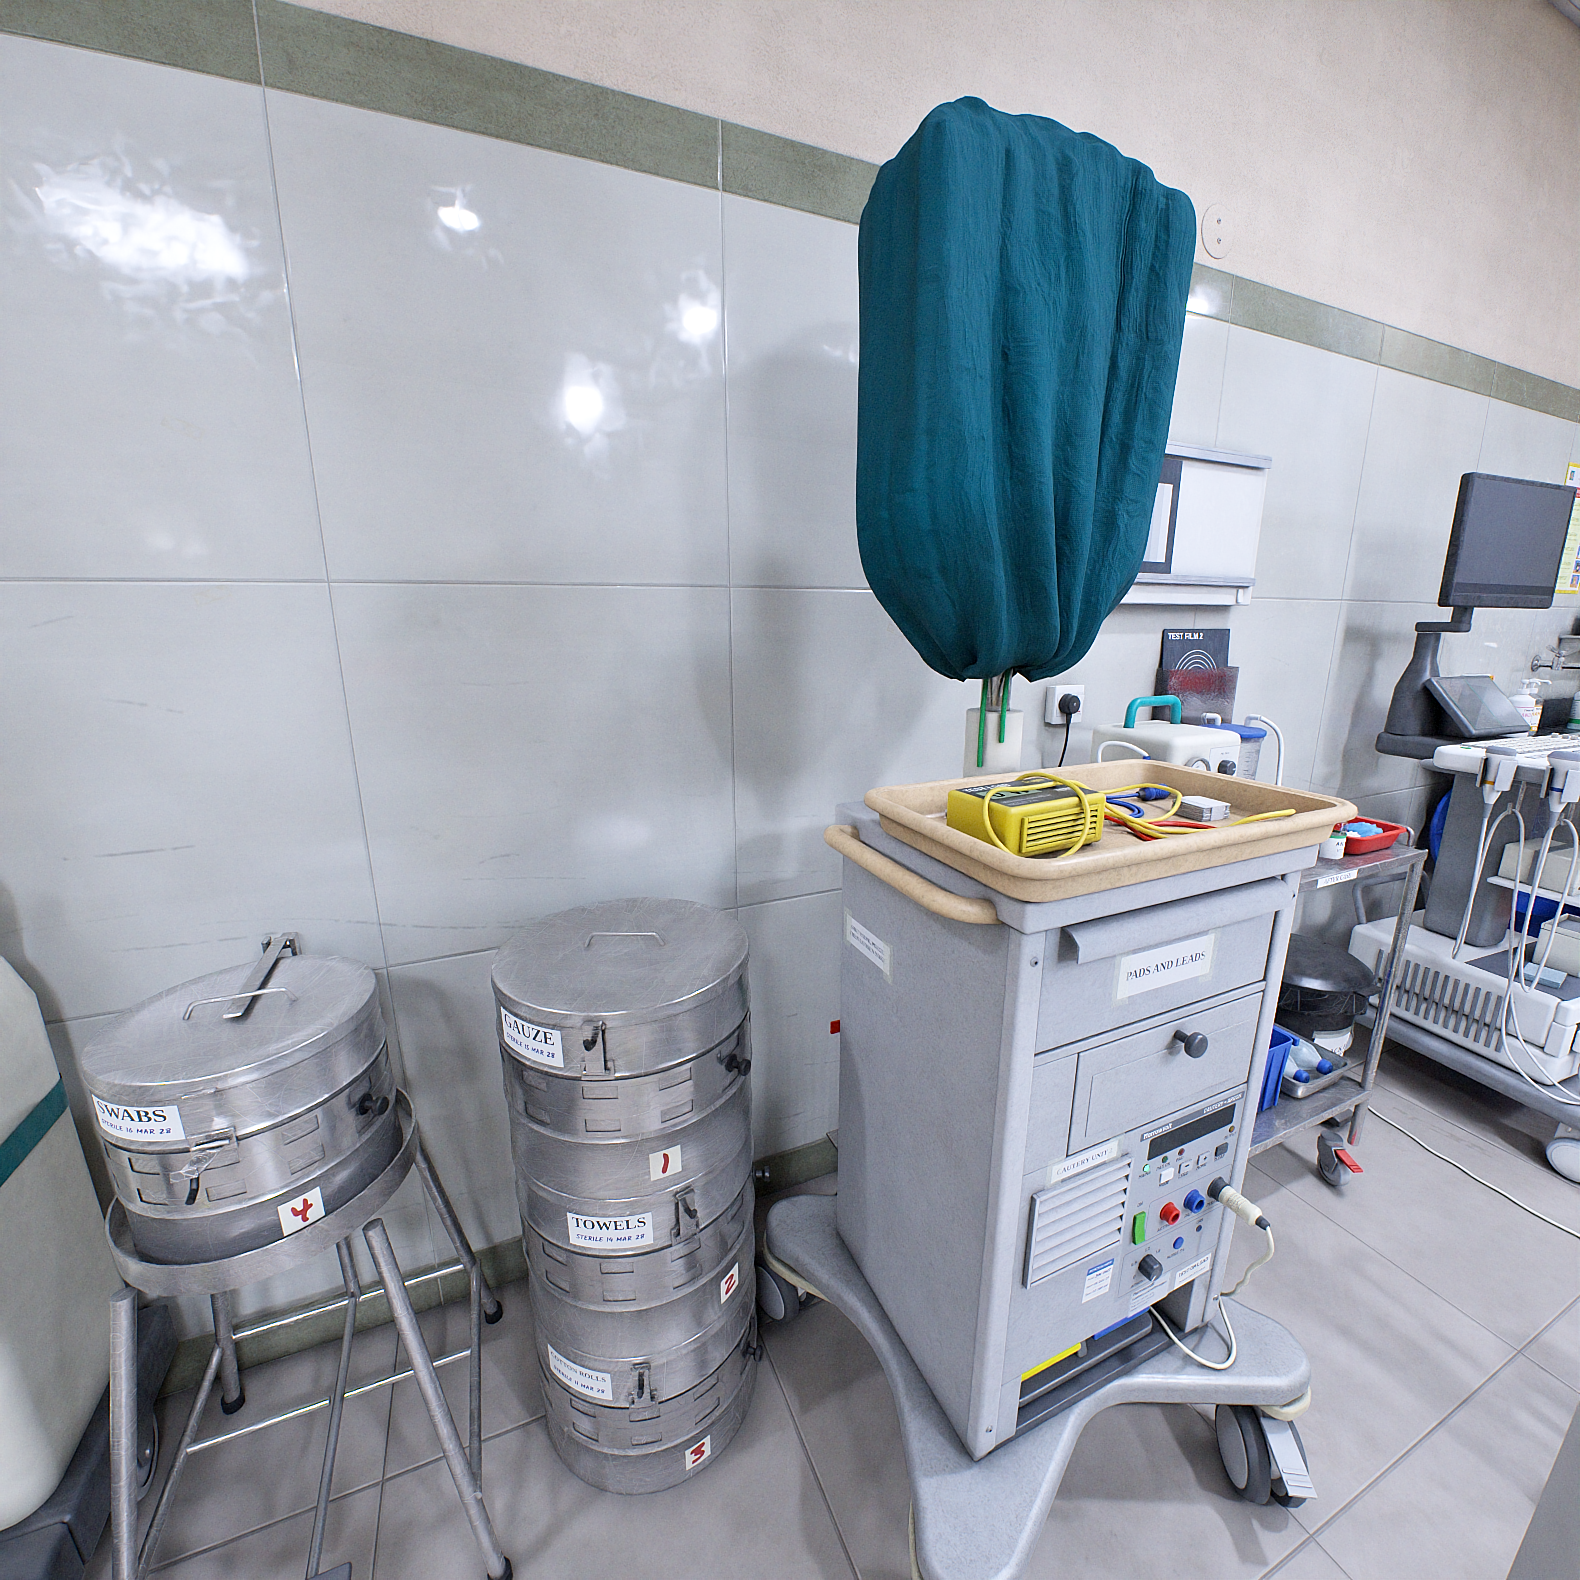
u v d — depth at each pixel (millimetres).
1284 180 1505
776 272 1113
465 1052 1179
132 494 857
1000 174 755
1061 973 697
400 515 979
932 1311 890
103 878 927
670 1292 910
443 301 945
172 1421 1060
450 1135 1199
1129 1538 924
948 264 715
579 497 1068
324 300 893
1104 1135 783
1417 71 1602
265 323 874
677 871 1266
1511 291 1930
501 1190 1259
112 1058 703
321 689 985
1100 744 1383
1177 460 1465
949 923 775
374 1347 1183
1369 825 1364
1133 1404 1091
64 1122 878
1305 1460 923
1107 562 891
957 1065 786
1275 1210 1456
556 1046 813
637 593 1133
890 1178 964
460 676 1054
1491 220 1828
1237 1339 974
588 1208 861
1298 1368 932
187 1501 959
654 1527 942
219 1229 714
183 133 803
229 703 944
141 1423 913
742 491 1167
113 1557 708
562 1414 983
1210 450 1486
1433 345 1825
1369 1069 1452
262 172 840
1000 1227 738
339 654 985
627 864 1225
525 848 1148
